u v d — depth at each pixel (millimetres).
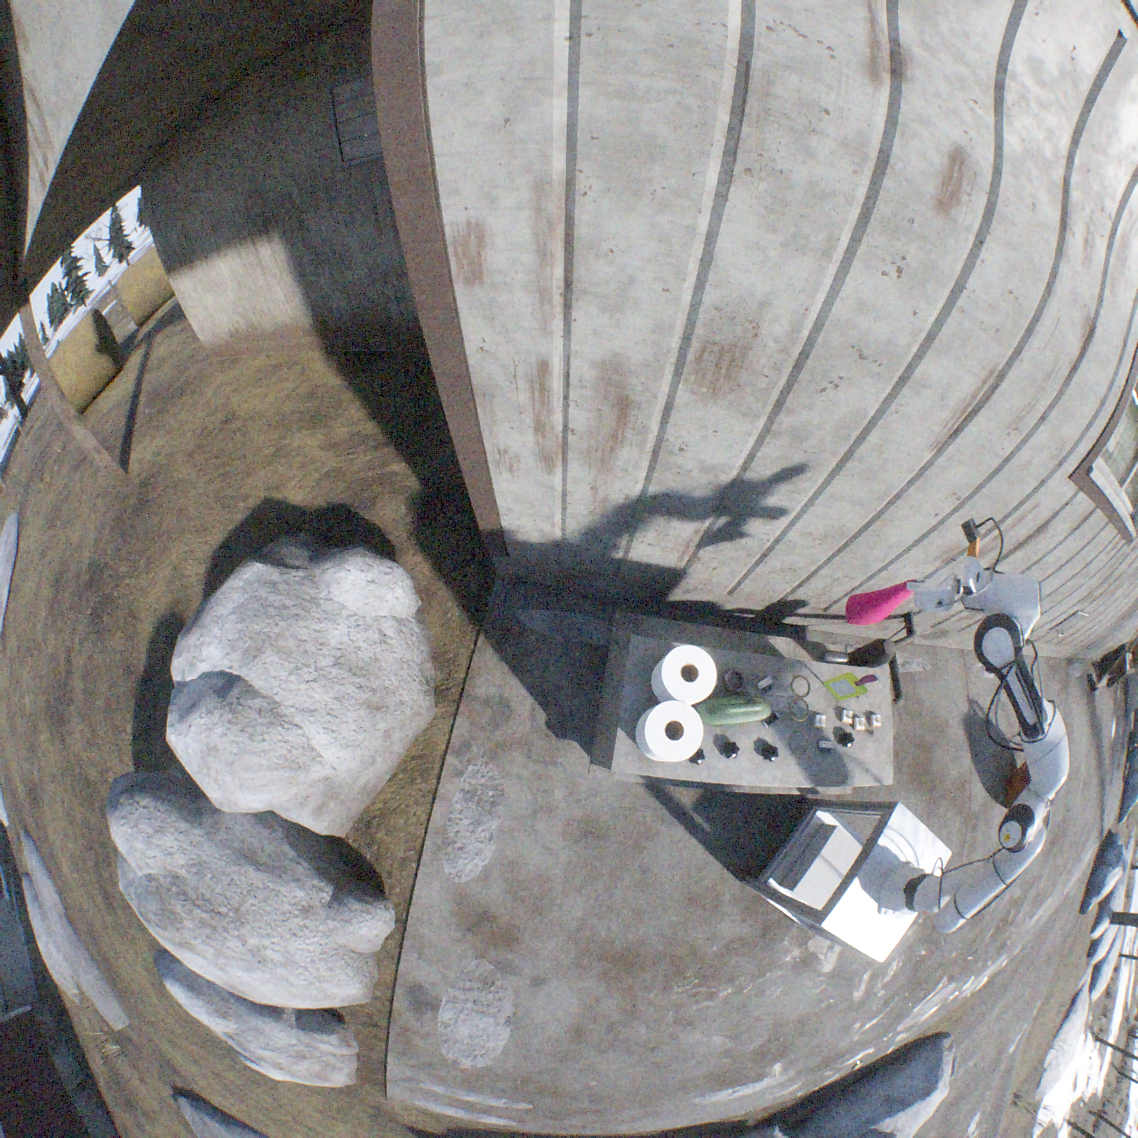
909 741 1363
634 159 409
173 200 1274
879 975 719
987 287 345
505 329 713
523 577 1744
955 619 1311
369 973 839
